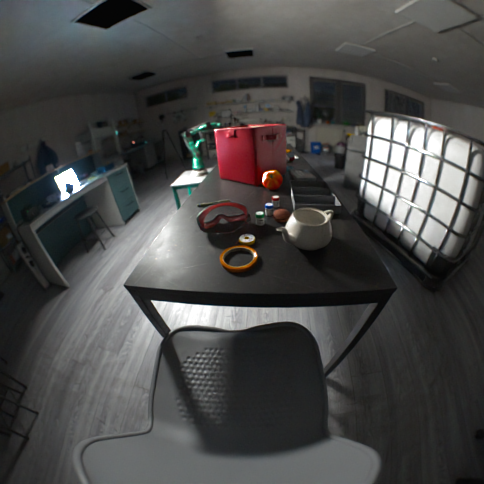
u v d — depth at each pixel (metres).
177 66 3.219
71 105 2.539
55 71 1.129
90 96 2.985
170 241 0.592
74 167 1.917
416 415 0.449
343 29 1.383
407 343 0.825
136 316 1.202
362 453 0.142
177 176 4.064
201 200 0.838
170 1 0.779
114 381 0.806
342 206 0.696
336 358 0.624
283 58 3.269
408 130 0.956
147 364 0.919
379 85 3.748
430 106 3.515
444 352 0.666
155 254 0.543
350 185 2.738
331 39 1.856
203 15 1.243
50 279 1.430
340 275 0.417
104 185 2.023
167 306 1.271
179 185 1.612
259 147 0.822
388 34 1.033
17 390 0.433
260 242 0.548
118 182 2.161
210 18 1.349
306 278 0.422
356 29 1.259
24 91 0.972
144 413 0.678
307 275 0.430
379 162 1.340
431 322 0.873
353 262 0.446
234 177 0.992
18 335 0.890
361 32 1.298
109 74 2.382
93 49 1.186
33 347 0.852
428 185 0.966
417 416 0.441
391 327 0.944
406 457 0.263
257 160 0.846
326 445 0.230
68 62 1.133
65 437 0.384
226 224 0.646
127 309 1.252
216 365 0.514
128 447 0.195
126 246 1.940
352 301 0.400
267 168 0.925
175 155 5.932
